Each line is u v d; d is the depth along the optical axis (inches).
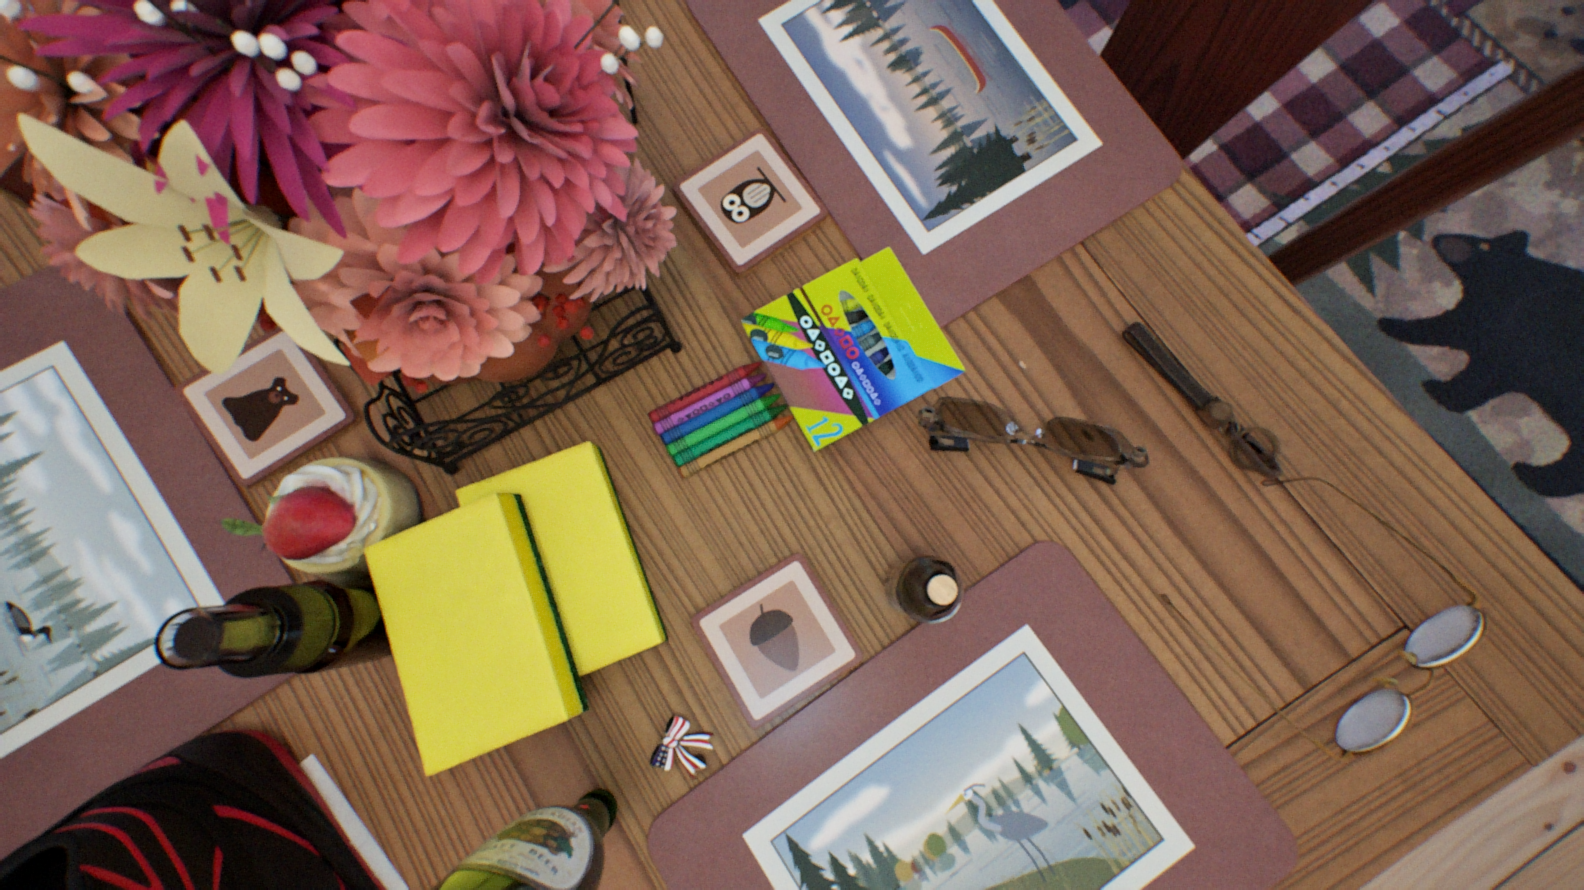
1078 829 18.47
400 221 11.28
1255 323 21.06
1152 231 21.59
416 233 11.99
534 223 12.34
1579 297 52.12
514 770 18.96
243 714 19.26
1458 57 55.41
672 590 19.76
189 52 10.28
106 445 20.32
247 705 19.16
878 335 20.51
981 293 21.06
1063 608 19.43
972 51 22.46
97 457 20.26
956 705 18.99
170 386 20.61
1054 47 22.46
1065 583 19.55
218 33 10.99
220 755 17.38
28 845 14.31
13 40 11.48
